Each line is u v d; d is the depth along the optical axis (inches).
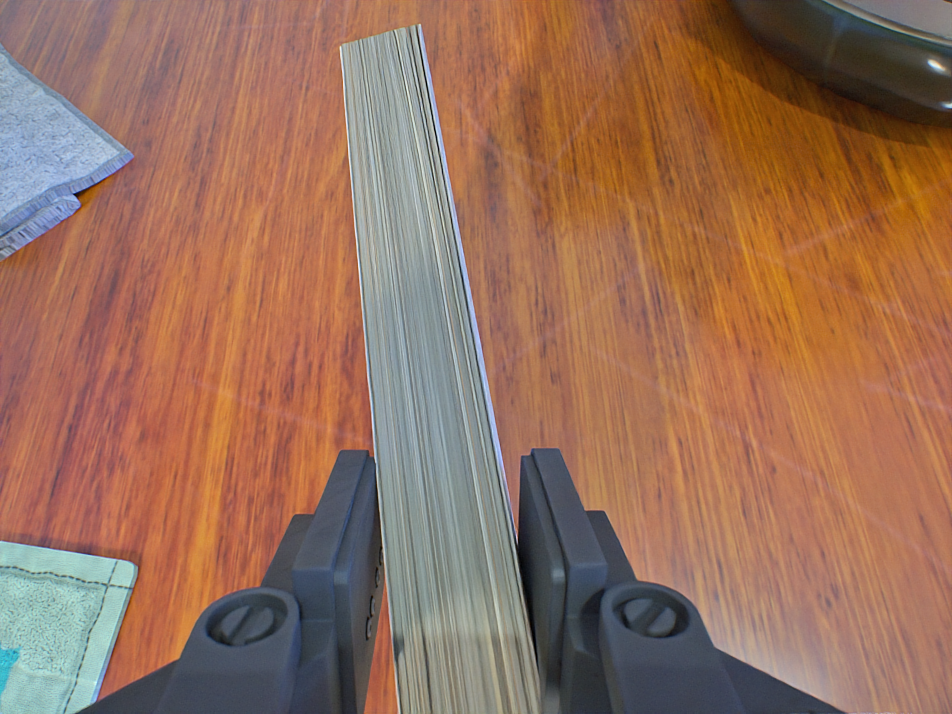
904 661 6.90
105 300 10.73
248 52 13.36
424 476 4.26
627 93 11.39
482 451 4.29
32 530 8.95
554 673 3.35
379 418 4.49
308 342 9.81
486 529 4.05
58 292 10.95
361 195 5.49
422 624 3.84
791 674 6.99
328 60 12.89
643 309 9.33
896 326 8.71
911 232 9.36
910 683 6.80
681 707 2.37
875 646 7.00
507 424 8.78
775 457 8.11
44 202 11.45
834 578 7.37
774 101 10.87
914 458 7.87
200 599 8.20
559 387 8.93
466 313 4.80
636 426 8.53
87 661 7.92
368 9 13.51
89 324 10.53
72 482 9.22
